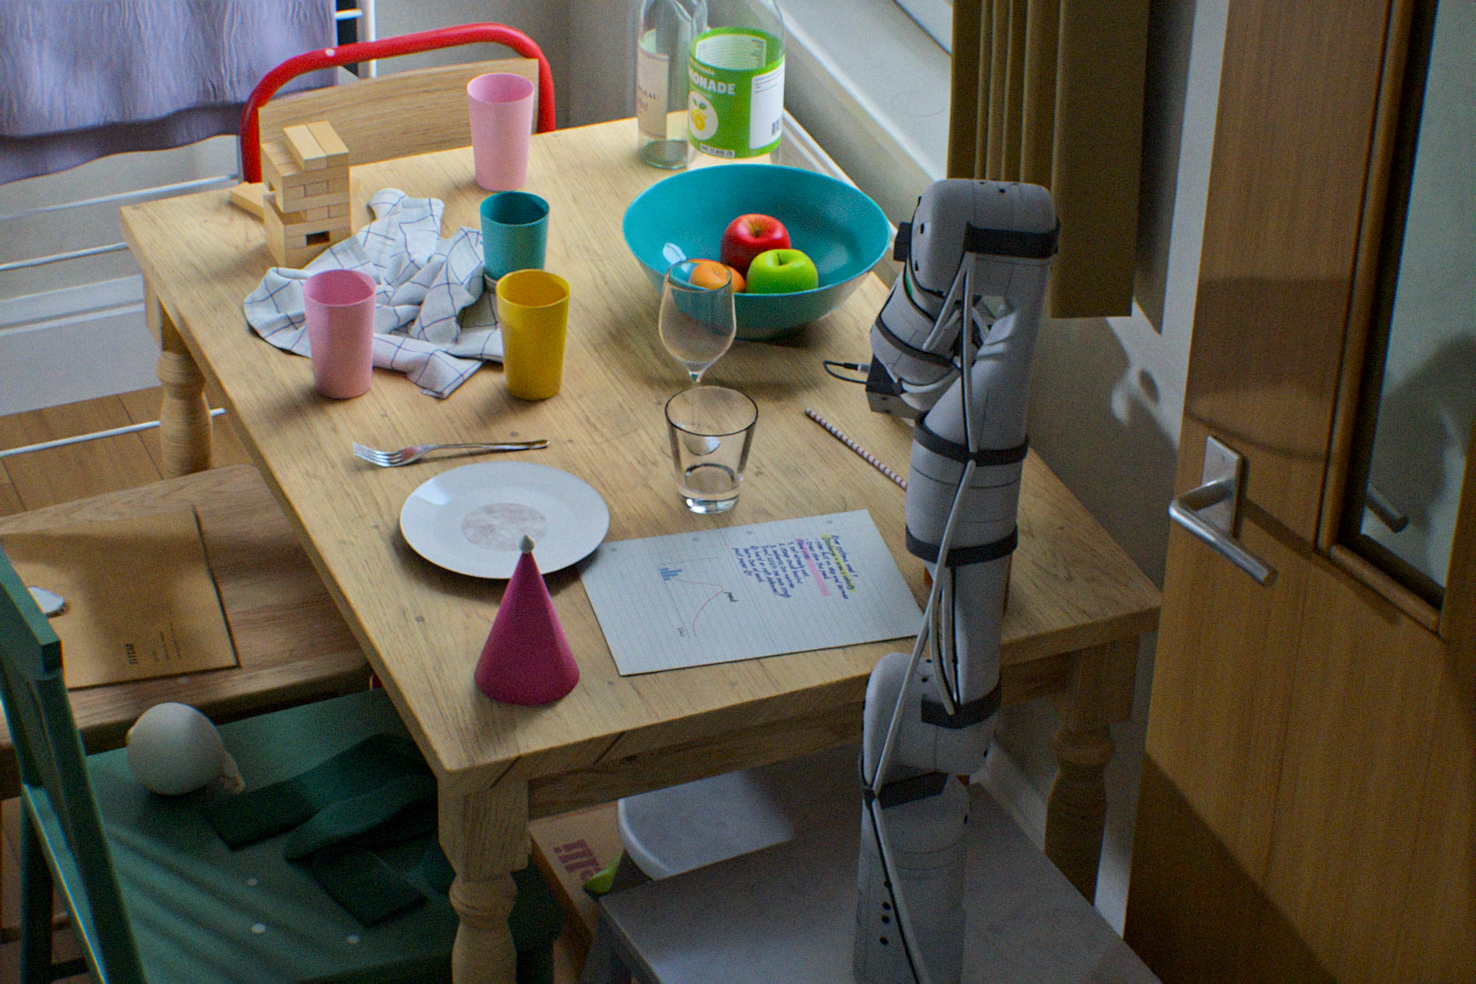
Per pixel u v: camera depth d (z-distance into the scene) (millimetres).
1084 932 3319
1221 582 3176
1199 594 3207
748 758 3407
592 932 4133
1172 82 3547
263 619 3907
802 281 3807
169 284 3901
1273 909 3256
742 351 3821
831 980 3254
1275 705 3165
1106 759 3570
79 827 3240
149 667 3822
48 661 3150
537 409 3716
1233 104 2970
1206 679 3236
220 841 3595
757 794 3697
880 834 3097
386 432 3671
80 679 3801
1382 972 3153
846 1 4405
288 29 4210
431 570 3473
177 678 3815
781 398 3747
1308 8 2860
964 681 3049
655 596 3447
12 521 4046
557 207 4065
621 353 3811
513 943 3409
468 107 4282
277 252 3937
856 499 3596
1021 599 3463
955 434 2975
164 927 3485
